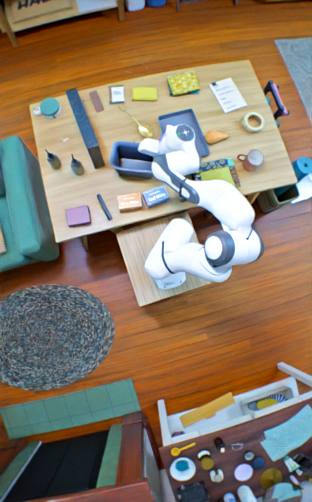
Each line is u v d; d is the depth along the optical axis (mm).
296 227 2303
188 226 1248
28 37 2344
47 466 1659
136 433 1783
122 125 1532
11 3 2162
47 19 2177
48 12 2163
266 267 2259
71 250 2198
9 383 2082
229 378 2172
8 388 2083
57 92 2308
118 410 2108
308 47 2467
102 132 1524
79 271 2188
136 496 985
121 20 2383
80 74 2330
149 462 1627
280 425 1414
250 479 1382
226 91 1575
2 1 2315
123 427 1920
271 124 1576
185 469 1356
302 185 2309
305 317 2240
